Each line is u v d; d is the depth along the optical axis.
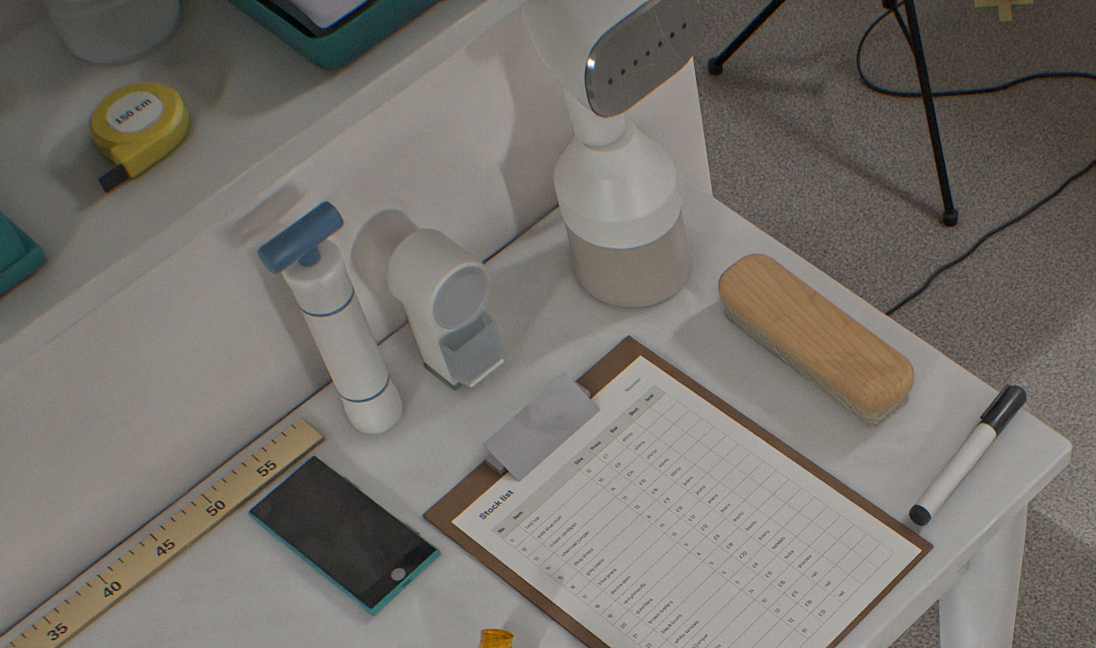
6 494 1.278
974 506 1.354
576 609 1.325
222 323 1.336
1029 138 2.580
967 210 2.517
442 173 1.416
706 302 1.474
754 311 1.413
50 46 1.053
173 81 1.031
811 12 2.744
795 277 1.429
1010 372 2.366
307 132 1.006
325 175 1.326
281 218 1.318
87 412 1.289
